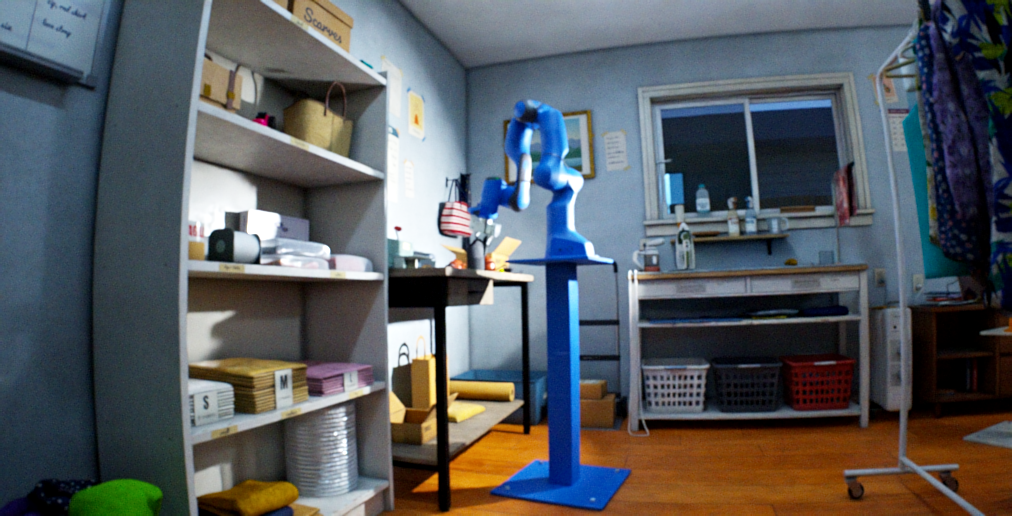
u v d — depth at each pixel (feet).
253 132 4.193
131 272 3.559
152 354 3.413
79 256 3.727
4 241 3.110
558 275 6.828
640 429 9.323
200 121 3.819
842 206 8.942
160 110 3.600
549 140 7.021
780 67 10.268
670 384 9.226
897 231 5.298
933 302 8.543
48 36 3.383
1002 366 7.252
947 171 2.926
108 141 3.818
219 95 4.258
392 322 8.774
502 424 10.131
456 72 12.036
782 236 9.604
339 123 5.948
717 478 6.476
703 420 9.637
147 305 3.465
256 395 4.137
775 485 5.971
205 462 4.687
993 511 4.147
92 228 3.857
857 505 4.993
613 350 10.966
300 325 6.329
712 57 10.762
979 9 2.660
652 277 9.301
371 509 5.602
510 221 11.943
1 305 3.061
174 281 3.377
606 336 11.040
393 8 9.188
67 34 3.544
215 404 3.779
